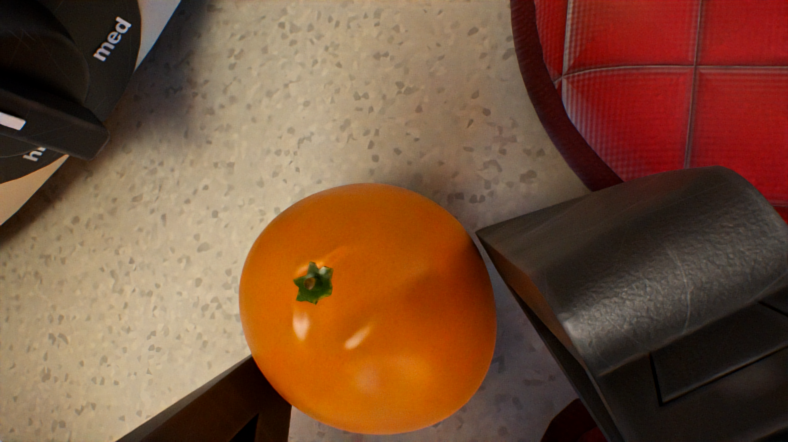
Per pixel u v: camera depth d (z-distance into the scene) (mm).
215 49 184
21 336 193
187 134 183
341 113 168
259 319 113
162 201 183
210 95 183
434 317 108
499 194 151
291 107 173
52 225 195
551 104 132
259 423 123
